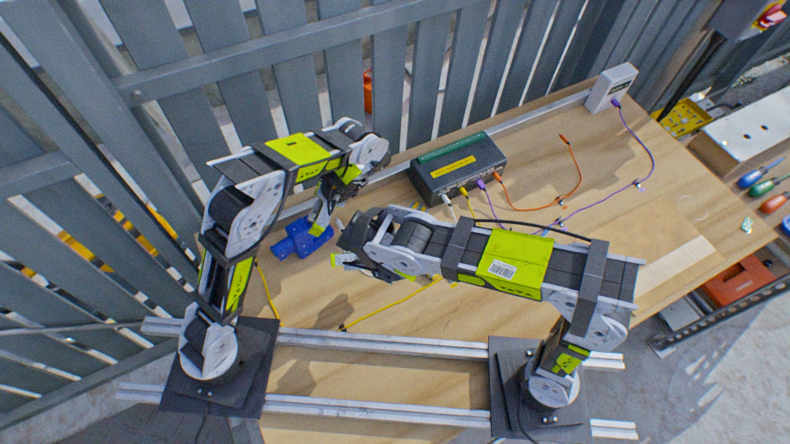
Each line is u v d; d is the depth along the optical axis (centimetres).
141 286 127.3
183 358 77.3
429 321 95.0
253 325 89.1
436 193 104.5
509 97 150.3
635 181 116.9
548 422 80.9
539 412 81.7
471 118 149.2
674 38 175.4
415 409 83.0
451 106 138.1
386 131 132.1
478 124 125.1
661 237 108.0
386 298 97.2
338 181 81.1
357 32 95.0
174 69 82.2
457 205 110.7
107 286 120.0
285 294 96.6
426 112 134.3
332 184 81.5
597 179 116.9
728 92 254.9
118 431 151.3
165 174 92.1
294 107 107.1
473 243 55.1
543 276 49.3
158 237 108.3
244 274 66.2
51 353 131.6
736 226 111.2
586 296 46.1
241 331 86.9
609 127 126.8
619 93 126.0
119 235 107.2
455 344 89.6
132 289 172.8
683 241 107.7
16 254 96.5
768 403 166.6
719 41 114.2
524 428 80.2
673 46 180.2
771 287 128.2
